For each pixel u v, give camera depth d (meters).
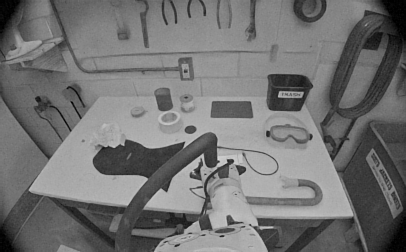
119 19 0.834
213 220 0.348
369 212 1.045
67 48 1.011
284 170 0.731
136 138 0.912
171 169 0.081
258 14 0.807
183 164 0.081
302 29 0.824
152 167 0.772
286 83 1.002
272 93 0.931
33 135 1.604
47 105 1.265
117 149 0.857
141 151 0.840
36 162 1.584
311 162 0.748
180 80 1.092
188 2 0.770
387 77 0.829
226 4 0.794
